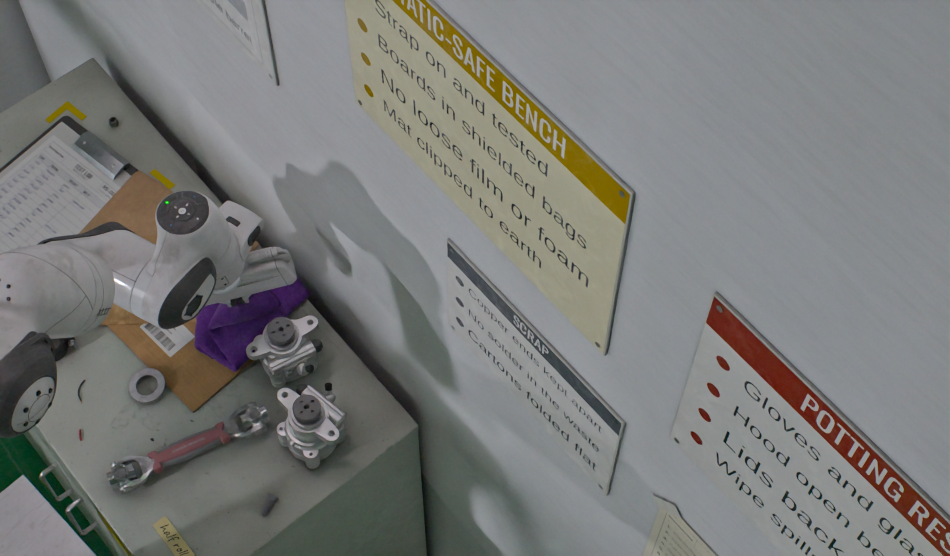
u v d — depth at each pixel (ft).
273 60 5.947
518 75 4.241
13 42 9.707
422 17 4.509
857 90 3.015
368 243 6.387
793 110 3.239
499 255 5.200
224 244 6.476
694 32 3.376
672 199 3.927
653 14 3.472
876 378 3.616
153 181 7.909
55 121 8.121
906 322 3.366
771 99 3.283
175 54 7.143
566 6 3.783
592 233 4.426
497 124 4.522
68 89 8.230
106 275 5.663
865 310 3.477
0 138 8.061
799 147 3.304
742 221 3.698
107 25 7.911
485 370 6.098
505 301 5.384
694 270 4.063
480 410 6.489
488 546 7.825
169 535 6.935
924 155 2.963
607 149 4.062
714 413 4.471
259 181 7.258
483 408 6.435
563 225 4.564
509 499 6.953
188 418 7.237
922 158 2.974
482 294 5.537
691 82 3.511
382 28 4.816
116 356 7.403
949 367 3.332
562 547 6.702
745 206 3.643
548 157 4.364
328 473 7.100
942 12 2.682
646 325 4.535
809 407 3.954
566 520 6.408
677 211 3.944
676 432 4.798
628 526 5.784
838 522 4.219
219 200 7.875
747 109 3.384
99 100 8.194
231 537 6.935
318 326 7.498
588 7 3.696
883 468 3.820
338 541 7.647
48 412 7.247
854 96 3.035
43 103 8.181
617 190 4.125
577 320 4.925
